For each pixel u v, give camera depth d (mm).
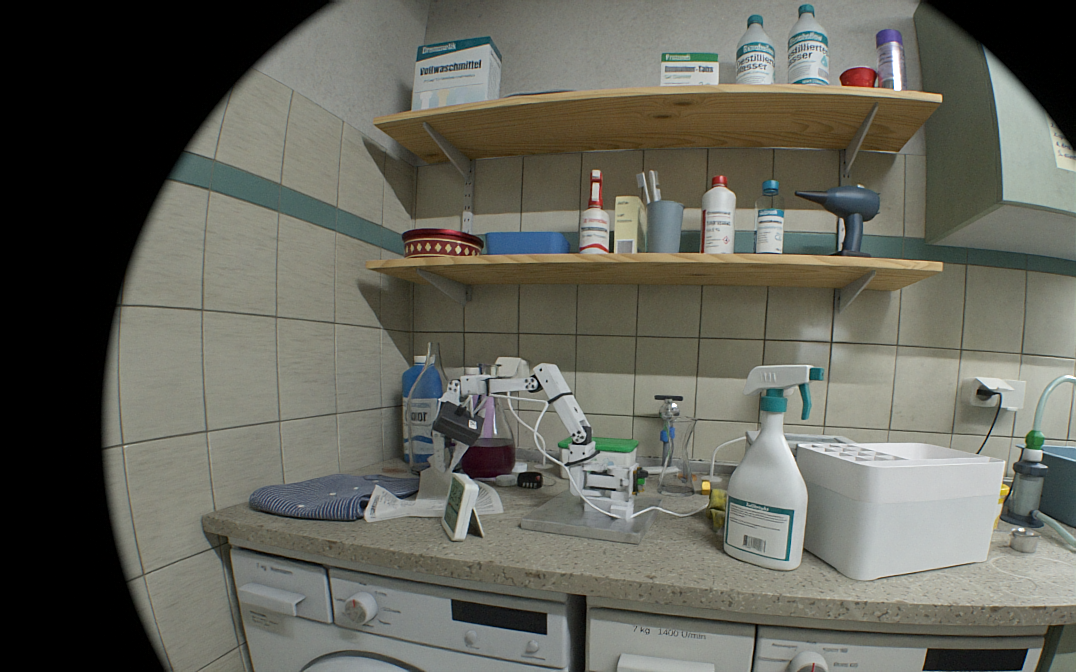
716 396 1099
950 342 996
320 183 852
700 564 590
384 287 1091
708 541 672
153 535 569
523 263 893
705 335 1085
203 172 593
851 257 793
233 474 721
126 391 520
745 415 1093
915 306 1000
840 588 529
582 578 550
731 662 556
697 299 1078
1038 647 490
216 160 612
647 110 868
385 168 1041
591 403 1151
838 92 756
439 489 865
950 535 572
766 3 963
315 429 908
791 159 1003
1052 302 942
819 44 796
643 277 994
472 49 937
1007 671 500
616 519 702
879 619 498
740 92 785
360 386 1036
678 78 876
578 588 553
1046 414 975
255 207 712
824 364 1050
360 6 838
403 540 625
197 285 626
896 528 546
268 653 696
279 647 688
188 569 630
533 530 690
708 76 869
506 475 960
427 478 886
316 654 674
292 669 690
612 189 1077
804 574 567
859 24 935
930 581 544
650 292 1093
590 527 664
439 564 581
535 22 1056
